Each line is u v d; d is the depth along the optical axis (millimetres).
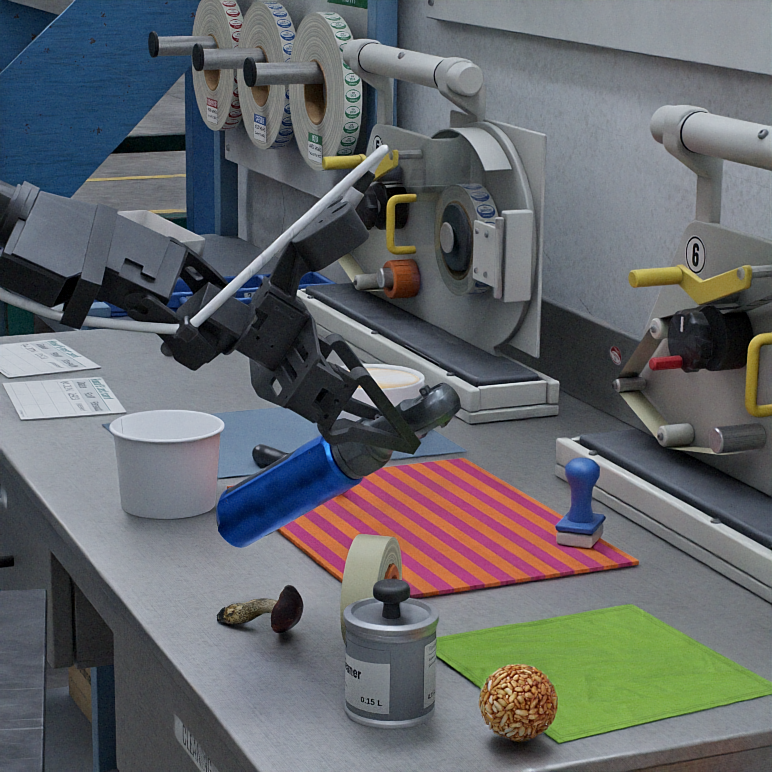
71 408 1984
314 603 1467
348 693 1266
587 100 2041
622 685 1322
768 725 1264
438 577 1512
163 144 7202
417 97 2441
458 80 1998
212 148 5343
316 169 2543
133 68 3457
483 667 1347
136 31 3444
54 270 1270
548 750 1224
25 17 4060
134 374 2130
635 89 1949
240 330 1332
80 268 1279
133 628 1449
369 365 1924
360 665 1250
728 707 1291
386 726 1252
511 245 1936
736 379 1625
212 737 1316
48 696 3128
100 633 1872
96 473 1778
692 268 1673
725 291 1562
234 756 1273
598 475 1579
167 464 1638
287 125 2660
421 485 1740
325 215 1332
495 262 1936
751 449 1593
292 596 1395
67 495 1714
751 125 1530
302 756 1212
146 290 1298
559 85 2095
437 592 1484
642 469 1669
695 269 1668
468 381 1977
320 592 1490
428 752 1220
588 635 1409
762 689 1318
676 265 1697
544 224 2154
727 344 1584
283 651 1376
